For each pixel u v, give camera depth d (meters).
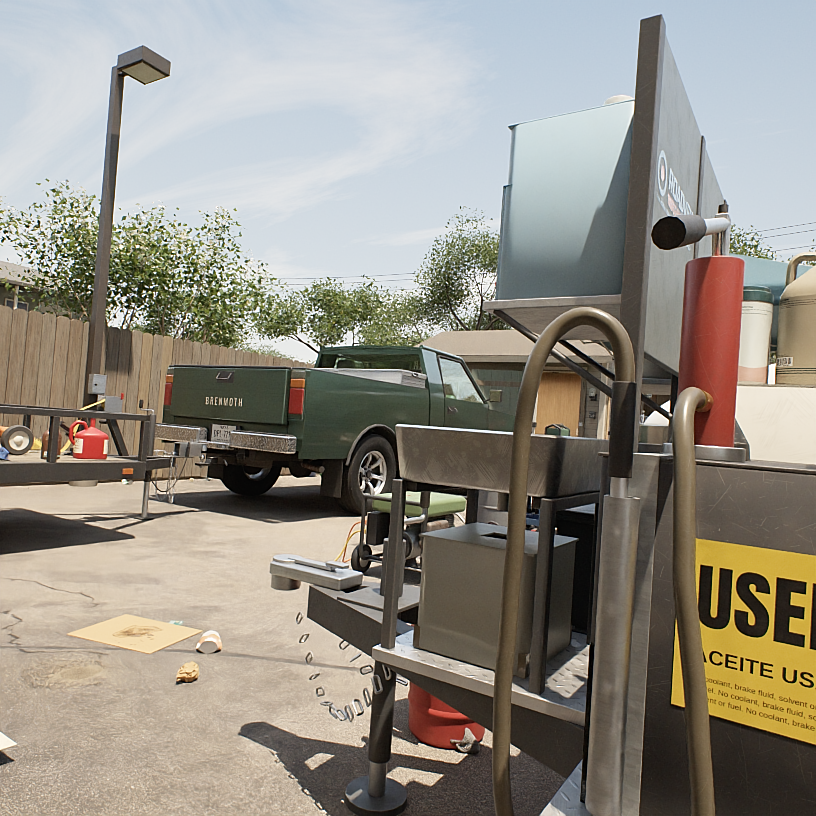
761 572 0.622
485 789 1.624
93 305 7.016
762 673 0.617
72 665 2.204
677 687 0.656
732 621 0.633
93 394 6.989
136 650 2.368
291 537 4.828
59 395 6.874
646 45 0.913
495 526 1.327
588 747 0.671
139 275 9.382
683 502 0.609
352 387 5.919
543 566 0.996
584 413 10.932
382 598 1.514
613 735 0.648
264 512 5.980
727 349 0.739
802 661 0.601
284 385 5.426
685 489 0.612
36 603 2.844
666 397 12.827
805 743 0.596
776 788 0.606
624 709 0.653
